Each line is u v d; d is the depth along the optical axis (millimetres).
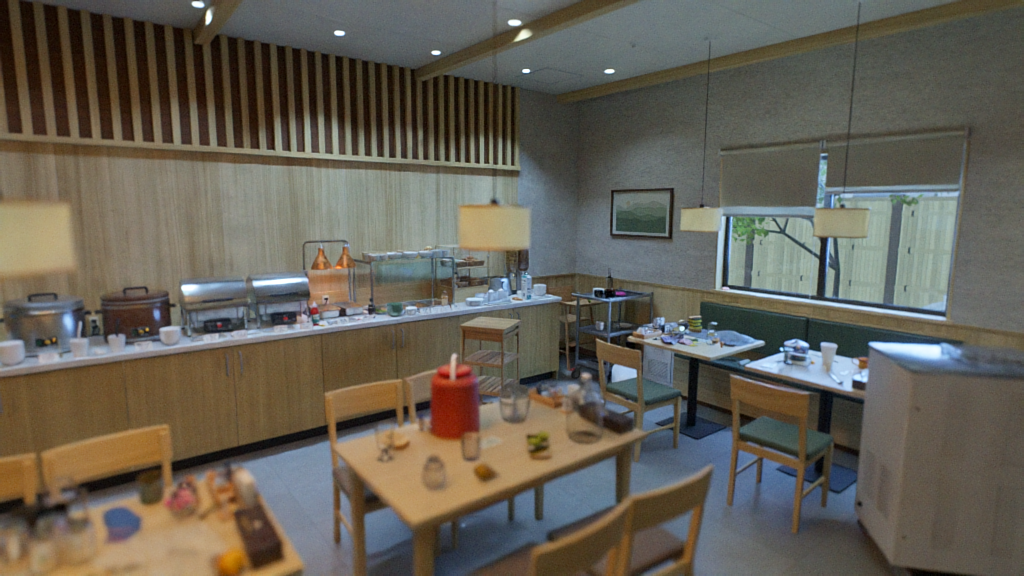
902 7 3428
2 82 3347
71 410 3204
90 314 3464
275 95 4292
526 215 2254
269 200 4395
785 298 4632
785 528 3025
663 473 3648
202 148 4027
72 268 1444
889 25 3600
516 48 4350
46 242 1358
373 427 4386
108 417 3318
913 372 2422
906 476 2486
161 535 1711
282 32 3982
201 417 3631
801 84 4402
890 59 3912
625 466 2534
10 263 1295
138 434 2323
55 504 1721
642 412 3775
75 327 3357
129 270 3876
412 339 4542
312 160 4567
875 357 2795
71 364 3163
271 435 3923
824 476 3223
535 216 6121
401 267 5175
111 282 3820
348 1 3376
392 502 1921
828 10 3486
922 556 2516
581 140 6364
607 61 4720
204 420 3644
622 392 3955
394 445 2329
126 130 3770
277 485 3464
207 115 4045
